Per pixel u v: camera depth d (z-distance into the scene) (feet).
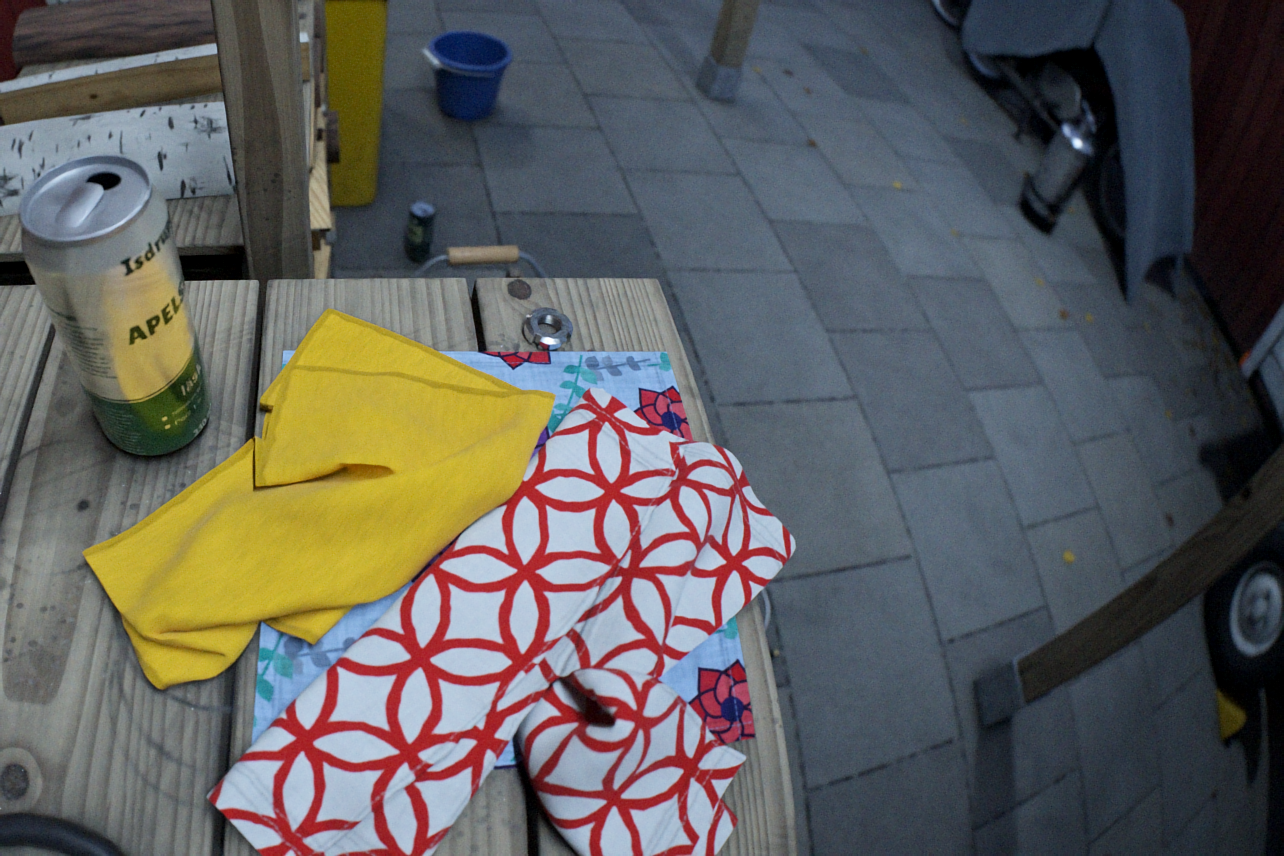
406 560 0.962
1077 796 2.033
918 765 2.665
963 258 5.242
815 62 7.670
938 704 2.866
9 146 1.988
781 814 0.704
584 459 1.039
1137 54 3.781
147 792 0.823
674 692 0.767
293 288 1.394
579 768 0.709
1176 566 1.441
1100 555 3.088
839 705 3.045
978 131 6.772
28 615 0.993
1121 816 1.711
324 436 1.094
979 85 7.669
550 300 1.337
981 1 6.819
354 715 0.842
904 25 8.852
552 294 1.347
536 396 1.162
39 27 2.586
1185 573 1.363
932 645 3.119
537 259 5.461
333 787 0.793
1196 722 1.726
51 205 0.860
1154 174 4.031
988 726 2.653
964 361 4.470
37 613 0.995
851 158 6.277
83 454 1.176
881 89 7.305
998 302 4.849
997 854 2.074
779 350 4.726
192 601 0.927
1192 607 2.388
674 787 0.742
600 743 0.703
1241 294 3.597
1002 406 4.135
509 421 1.127
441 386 1.209
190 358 1.041
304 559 0.968
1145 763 1.849
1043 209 5.318
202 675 0.910
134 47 2.575
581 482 1.018
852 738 2.897
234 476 1.130
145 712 0.897
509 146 6.437
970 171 6.184
